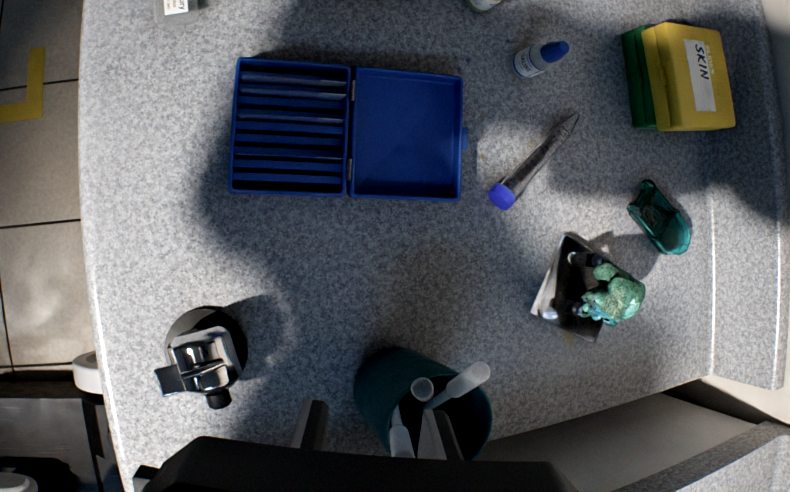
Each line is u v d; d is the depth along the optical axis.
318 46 0.433
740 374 0.537
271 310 0.428
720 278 0.566
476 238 0.480
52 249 1.040
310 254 0.436
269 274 0.427
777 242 0.486
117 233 0.389
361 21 0.443
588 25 0.515
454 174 0.453
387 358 0.429
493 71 0.482
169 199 0.401
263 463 0.126
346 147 0.423
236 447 0.131
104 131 0.383
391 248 0.457
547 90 0.500
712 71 0.479
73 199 1.053
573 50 0.509
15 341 1.012
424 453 0.185
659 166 0.546
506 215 0.489
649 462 0.491
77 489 0.906
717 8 0.517
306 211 0.435
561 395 0.514
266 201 0.425
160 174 0.398
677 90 0.463
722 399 0.587
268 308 0.427
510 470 0.134
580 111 0.512
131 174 0.391
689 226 0.562
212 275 0.413
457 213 0.474
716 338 0.574
